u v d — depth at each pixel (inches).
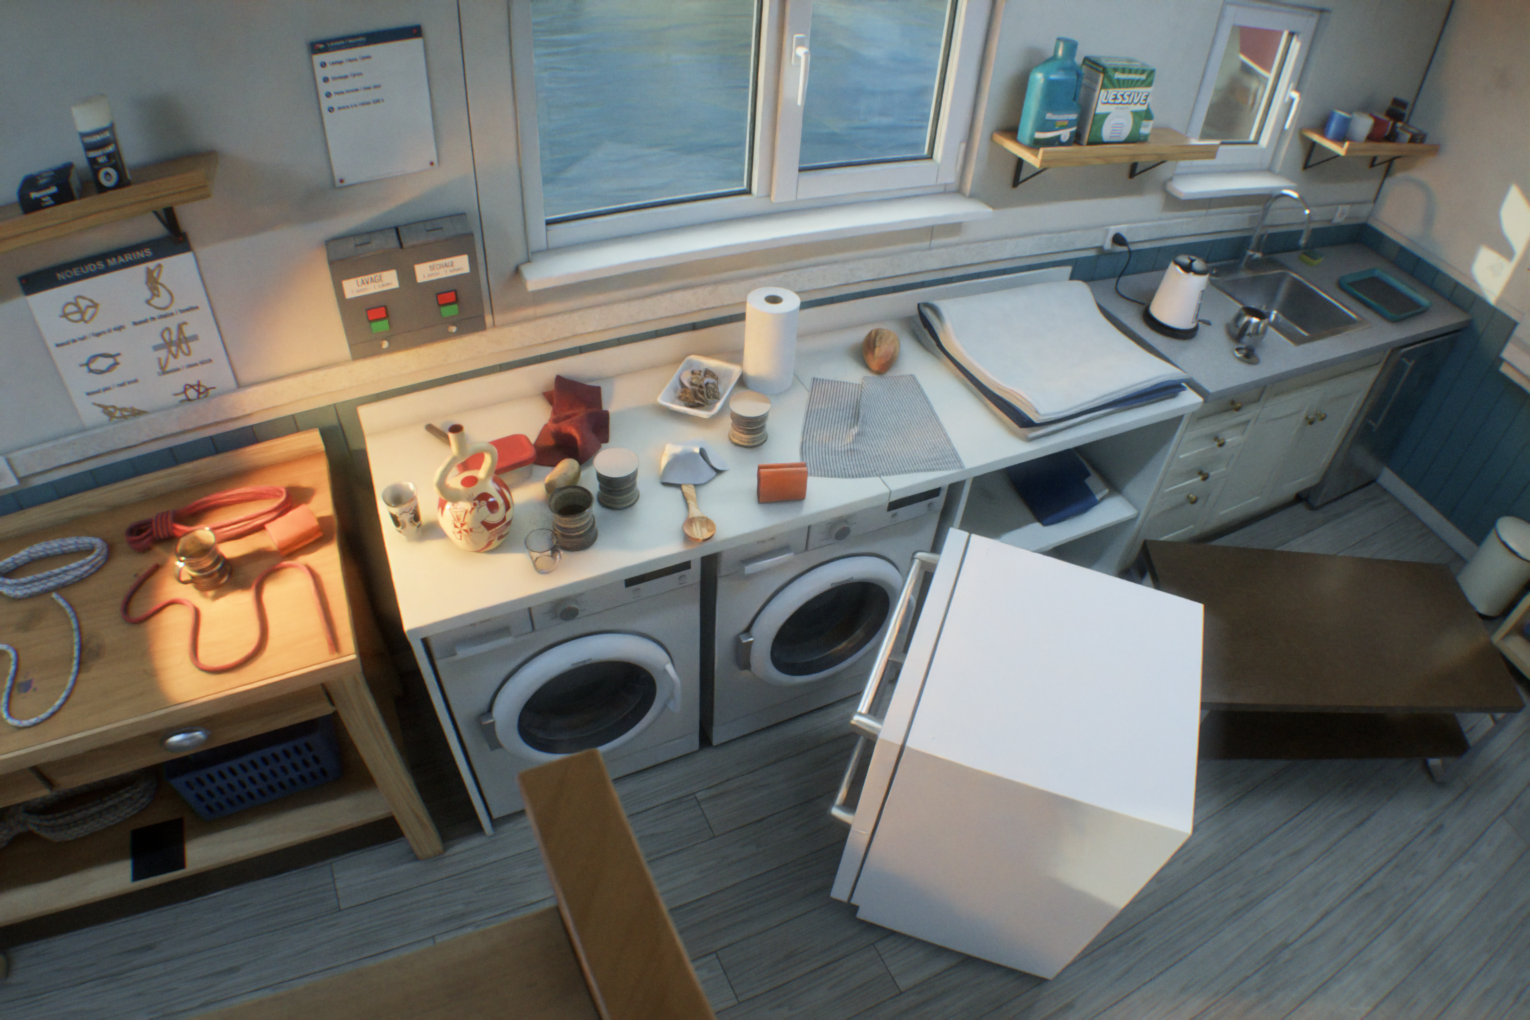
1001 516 102.84
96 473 67.75
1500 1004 75.94
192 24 50.41
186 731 58.43
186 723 58.28
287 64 55.58
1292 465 121.76
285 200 62.10
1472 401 122.42
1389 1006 77.03
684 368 86.60
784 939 82.73
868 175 86.35
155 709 55.59
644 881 13.82
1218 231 115.41
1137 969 81.28
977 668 67.41
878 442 81.89
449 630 67.92
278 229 63.30
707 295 85.85
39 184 47.89
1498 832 92.26
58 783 56.55
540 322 79.48
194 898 78.39
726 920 83.80
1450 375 125.04
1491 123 105.94
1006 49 81.81
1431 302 120.01
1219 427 102.87
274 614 62.89
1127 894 65.24
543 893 84.18
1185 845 91.76
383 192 65.61
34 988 67.98
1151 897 87.15
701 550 71.41
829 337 94.41
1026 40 81.98
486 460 66.23
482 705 75.92
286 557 67.15
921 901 77.13
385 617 95.04
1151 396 88.95
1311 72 102.19
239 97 55.37
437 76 61.51
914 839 70.17
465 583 66.29
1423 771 99.23
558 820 14.47
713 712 93.25
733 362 89.76
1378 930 83.58
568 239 77.84
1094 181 99.16
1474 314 118.23
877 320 97.20
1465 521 128.47
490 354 80.04
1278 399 105.80
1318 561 101.49
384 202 66.19
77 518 68.01
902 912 79.93
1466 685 87.86
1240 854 90.98
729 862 88.42
